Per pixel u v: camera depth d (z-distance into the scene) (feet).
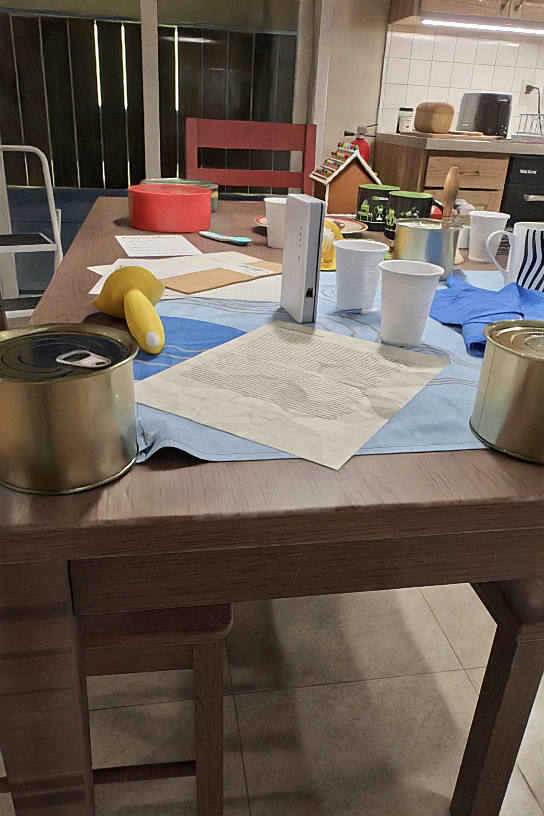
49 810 1.686
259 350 2.188
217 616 2.372
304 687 3.921
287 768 3.431
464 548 1.628
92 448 1.323
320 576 1.583
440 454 1.584
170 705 3.752
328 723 3.698
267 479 1.433
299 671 4.031
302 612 4.509
